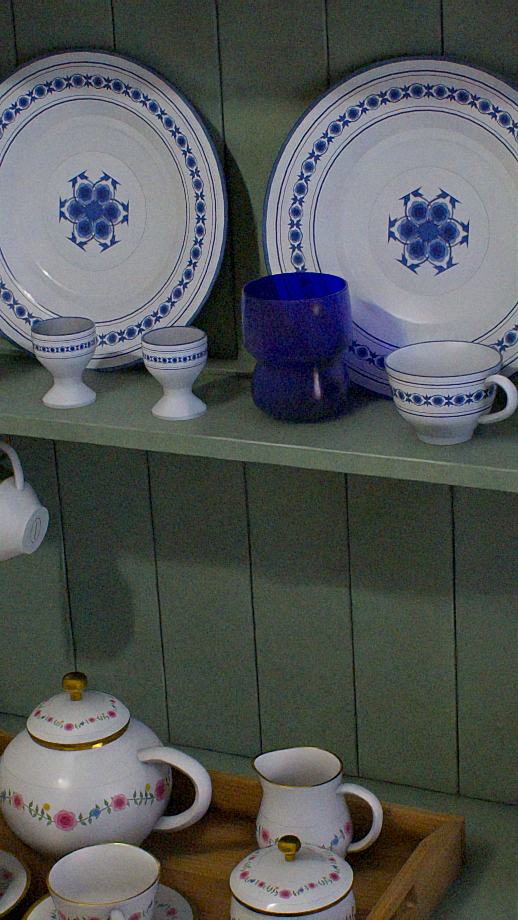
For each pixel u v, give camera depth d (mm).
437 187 1577
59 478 1846
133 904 1524
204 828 1735
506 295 1564
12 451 1703
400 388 1482
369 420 1559
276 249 1625
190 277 1664
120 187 1695
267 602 1795
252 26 1611
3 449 1703
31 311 1736
